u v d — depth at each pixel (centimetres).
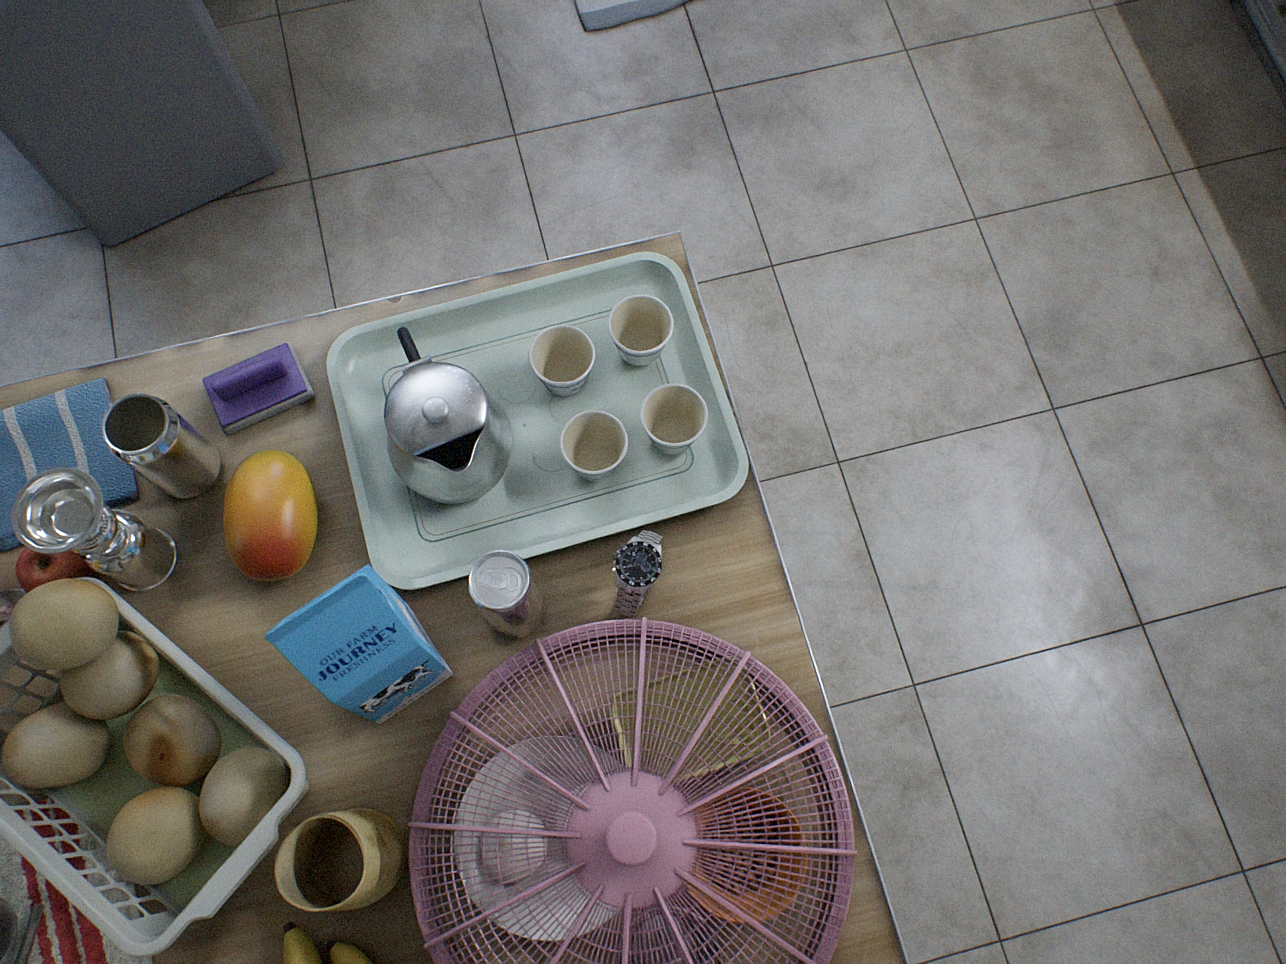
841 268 195.5
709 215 198.9
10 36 150.0
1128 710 170.9
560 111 206.0
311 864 90.6
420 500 102.5
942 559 178.6
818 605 176.1
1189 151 203.3
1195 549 179.1
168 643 87.6
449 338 107.8
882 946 90.7
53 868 81.8
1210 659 173.4
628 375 106.6
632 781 78.8
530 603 89.8
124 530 93.8
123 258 196.0
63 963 89.8
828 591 176.9
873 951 90.6
